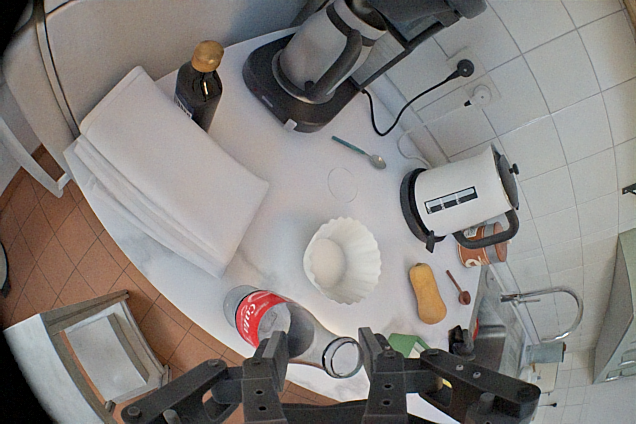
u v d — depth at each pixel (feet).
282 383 0.294
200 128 0.722
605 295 2.046
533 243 2.196
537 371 3.495
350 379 1.010
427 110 1.852
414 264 1.601
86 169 0.481
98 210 0.505
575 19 0.817
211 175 0.753
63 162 0.482
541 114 1.406
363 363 0.375
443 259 1.865
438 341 1.551
